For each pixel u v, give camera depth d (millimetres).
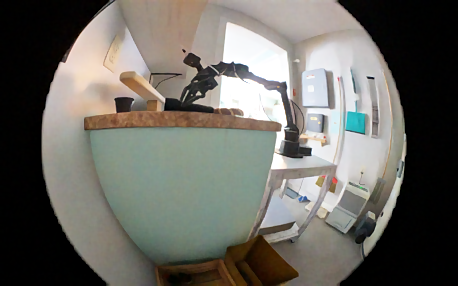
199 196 252
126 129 160
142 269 136
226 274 252
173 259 274
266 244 331
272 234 559
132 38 175
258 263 338
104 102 171
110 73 158
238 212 321
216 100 832
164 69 521
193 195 245
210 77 266
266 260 299
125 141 163
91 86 98
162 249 243
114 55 132
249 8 565
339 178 724
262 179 325
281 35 940
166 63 452
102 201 140
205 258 342
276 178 385
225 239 342
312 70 860
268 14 600
